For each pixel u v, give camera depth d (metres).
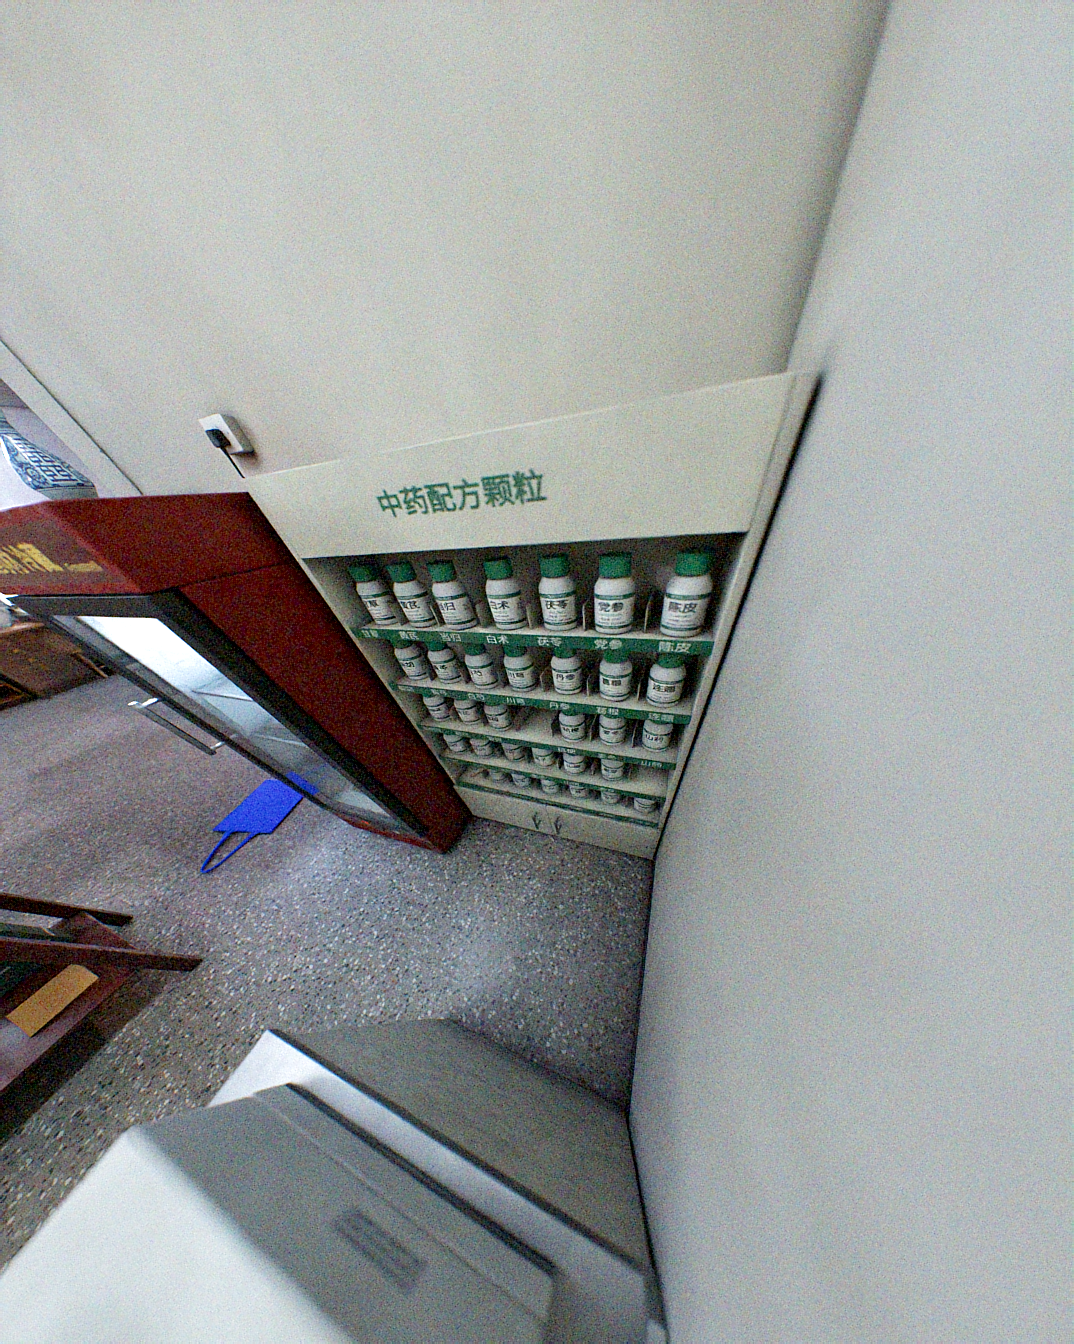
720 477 0.388
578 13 0.357
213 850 1.678
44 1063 1.060
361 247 0.532
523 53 0.381
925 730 0.129
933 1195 0.097
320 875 1.519
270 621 0.700
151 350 0.746
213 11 0.419
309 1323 0.226
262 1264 0.246
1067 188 0.110
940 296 0.165
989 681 0.107
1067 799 0.082
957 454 0.137
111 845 1.793
